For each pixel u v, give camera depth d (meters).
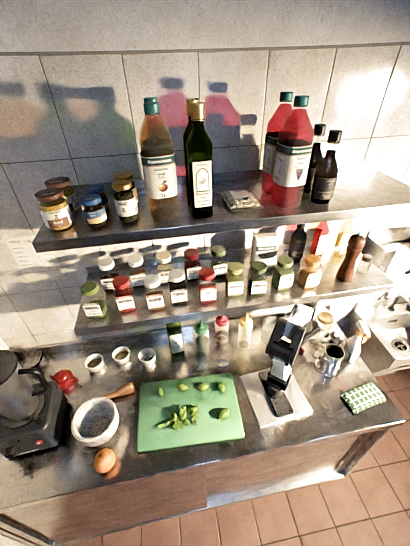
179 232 0.733
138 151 0.875
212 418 1.077
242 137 0.903
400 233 1.273
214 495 1.400
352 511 1.534
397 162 1.055
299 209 0.788
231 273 0.927
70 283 1.135
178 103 0.814
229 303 0.963
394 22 0.787
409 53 0.840
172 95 0.799
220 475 1.224
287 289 1.012
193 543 1.447
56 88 0.744
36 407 0.981
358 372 1.232
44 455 1.003
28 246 1.004
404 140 1.006
